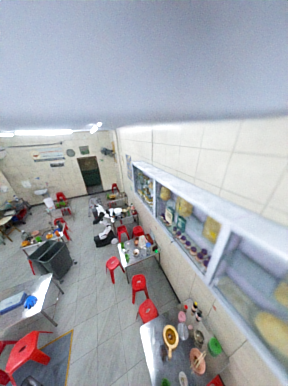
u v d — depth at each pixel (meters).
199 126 1.097
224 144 0.927
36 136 5.092
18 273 3.173
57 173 5.935
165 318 1.716
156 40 0.162
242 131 0.806
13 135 4.849
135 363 1.869
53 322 2.187
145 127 2.112
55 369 1.892
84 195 6.901
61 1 0.126
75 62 0.143
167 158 1.685
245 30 0.199
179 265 2.064
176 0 0.155
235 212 0.855
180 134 1.344
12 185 5.505
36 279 2.290
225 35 0.190
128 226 4.474
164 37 0.164
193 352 1.455
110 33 0.144
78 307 2.468
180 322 1.677
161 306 2.402
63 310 2.447
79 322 2.280
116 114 0.179
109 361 1.900
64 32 0.132
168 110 0.204
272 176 0.719
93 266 3.192
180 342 1.532
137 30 0.152
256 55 0.222
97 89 0.159
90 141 5.871
